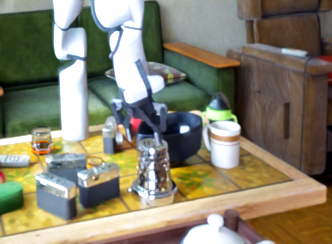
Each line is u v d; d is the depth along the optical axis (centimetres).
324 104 239.8
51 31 314.7
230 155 127.5
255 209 111.8
